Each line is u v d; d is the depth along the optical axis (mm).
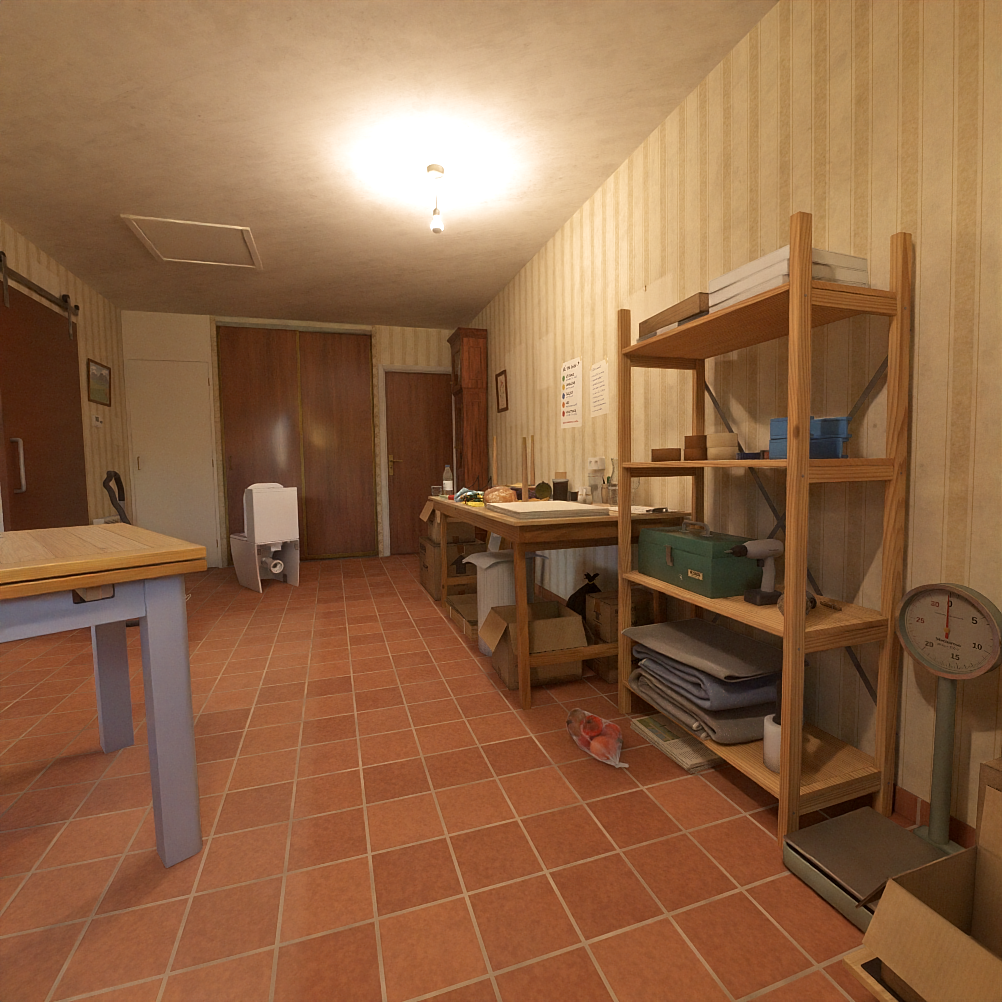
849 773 1355
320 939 1051
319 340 5371
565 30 1775
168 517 4977
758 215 1788
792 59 1626
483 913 1110
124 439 4754
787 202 1673
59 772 1649
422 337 5648
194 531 5055
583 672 2410
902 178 1331
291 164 2542
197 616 3432
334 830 1376
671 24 1754
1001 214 1134
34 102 2048
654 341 1715
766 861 1238
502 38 1806
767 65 1720
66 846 1317
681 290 2198
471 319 5337
